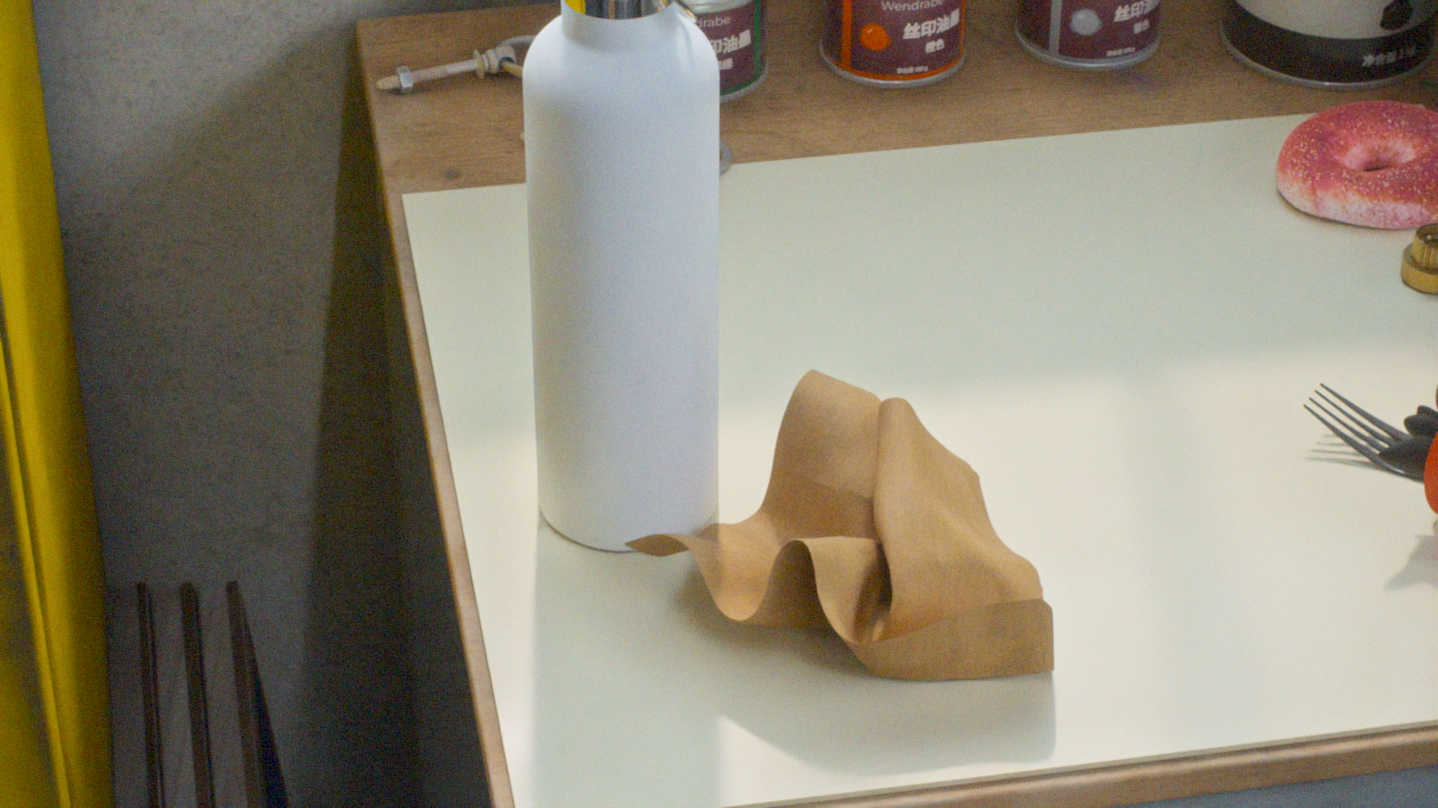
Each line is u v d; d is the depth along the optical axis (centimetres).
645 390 130.1
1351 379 144.6
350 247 180.9
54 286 163.7
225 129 175.5
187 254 179.4
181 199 177.4
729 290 150.0
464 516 136.5
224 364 183.8
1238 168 158.7
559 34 124.6
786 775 123.9
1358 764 126.0
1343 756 125.6
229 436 186.5
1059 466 139.4
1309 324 148.0
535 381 133.0
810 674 128.6
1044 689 127.8
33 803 134.0
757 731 125.9
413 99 164.3
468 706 192.0
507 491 137.9
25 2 161.2
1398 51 164.9
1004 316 148.4
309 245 180.4
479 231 153.9
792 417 134.9
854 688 127.9
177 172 176.4
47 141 170.6
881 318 148.3
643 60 123.2
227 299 181.4
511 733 125.7
